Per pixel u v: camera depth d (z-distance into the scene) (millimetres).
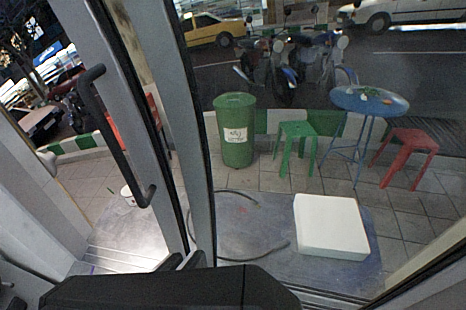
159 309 56
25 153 469
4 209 458
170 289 62
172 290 61
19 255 734
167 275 72
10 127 419
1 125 401
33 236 540
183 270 71
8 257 1018
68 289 93
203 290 55
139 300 63
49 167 656
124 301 66
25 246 526
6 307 820
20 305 780
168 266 116
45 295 95
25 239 521
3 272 973
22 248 574
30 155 482
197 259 111
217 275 59
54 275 727
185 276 66
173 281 66
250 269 54
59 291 94
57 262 625
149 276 76
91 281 92
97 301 72
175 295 58
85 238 708
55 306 86
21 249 598
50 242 591
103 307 69
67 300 82
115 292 74
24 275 878
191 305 51
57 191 577
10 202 467
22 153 463
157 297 61
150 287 68
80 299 78
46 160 636
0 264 1029
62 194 594
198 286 57
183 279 65
